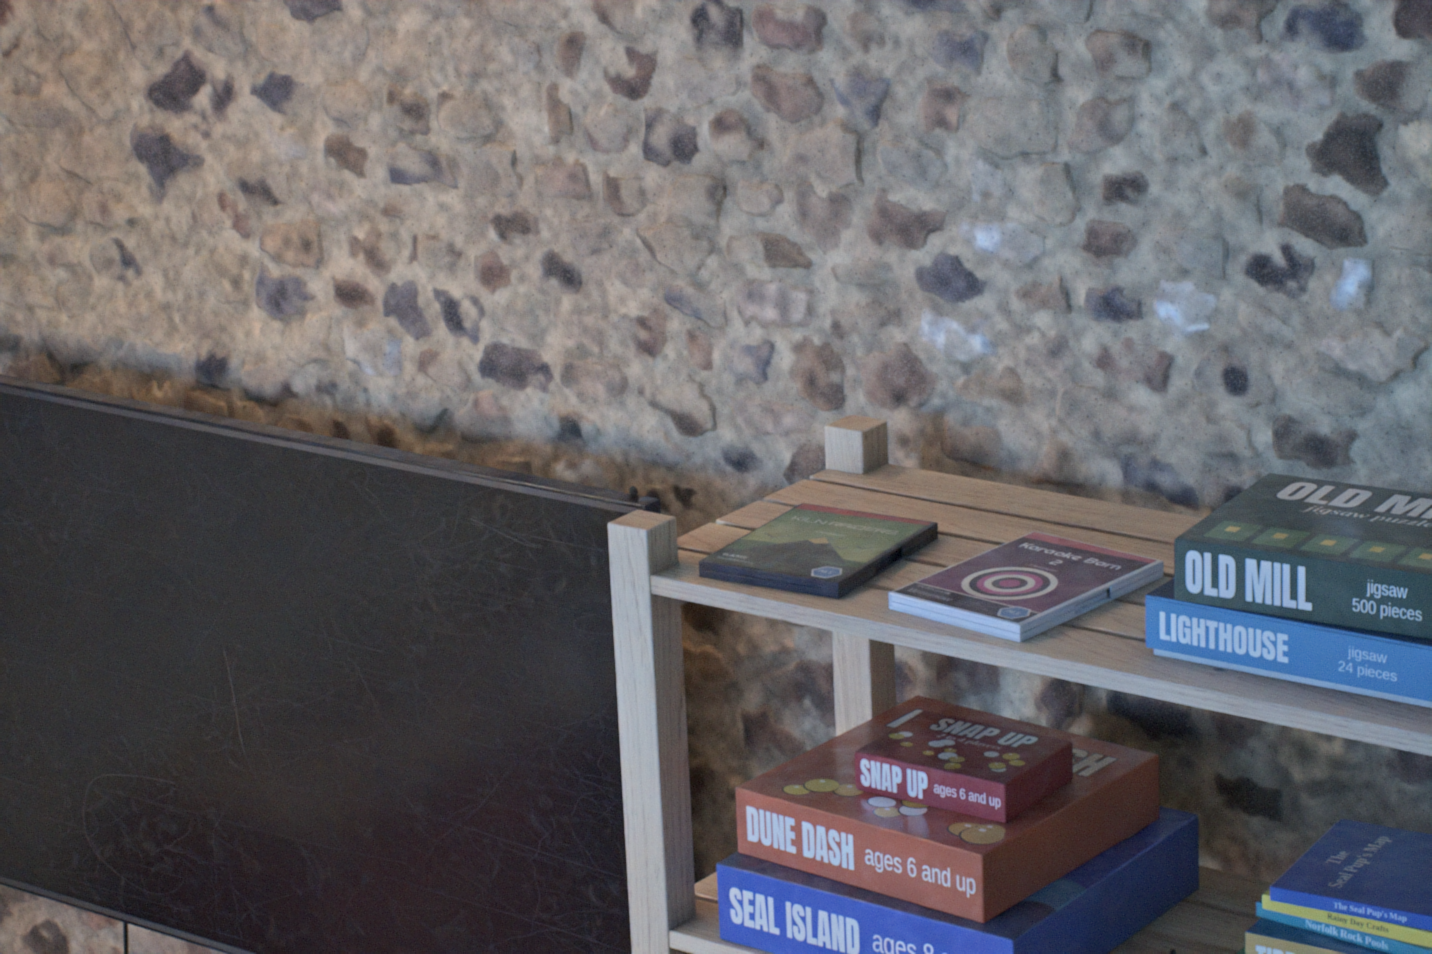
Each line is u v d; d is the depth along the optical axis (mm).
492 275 3627
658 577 3063
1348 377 3078
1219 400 3160
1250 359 3131
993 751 3078
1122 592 2966
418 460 3558
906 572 3046
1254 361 3129
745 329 3455
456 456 3725
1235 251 3115
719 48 3388
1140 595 2966
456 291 3665
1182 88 3103
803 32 3312
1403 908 2826
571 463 3632
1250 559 2758
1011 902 3006
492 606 3546
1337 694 2739
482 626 3561
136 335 3966
